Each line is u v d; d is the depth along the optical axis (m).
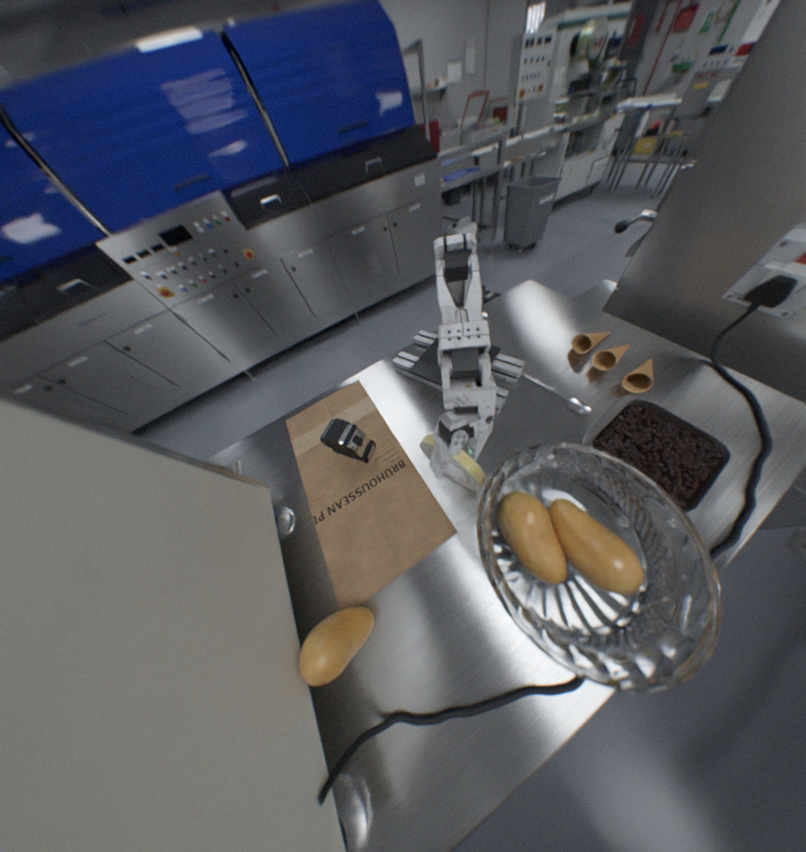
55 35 1.709
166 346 1.514
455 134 3.405
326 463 0.455
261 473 0.474
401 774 0.223
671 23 3.153
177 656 0.156
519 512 0.229
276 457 0.490
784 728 0.596
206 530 0.236
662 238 0.460
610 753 0.641
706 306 0.456
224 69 1.105
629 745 0.642
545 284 2.091
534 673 0.249
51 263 1.143
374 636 0.294
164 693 0.139
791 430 0.334
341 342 2.137
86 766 0.099
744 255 0.379
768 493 0.297
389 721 0.241
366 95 1.384
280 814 0.152
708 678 0.683
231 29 1.107
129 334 1.365
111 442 0.196
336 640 0.244
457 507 0.369
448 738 0.232
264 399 1.882
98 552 0.149
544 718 0.228
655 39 3.375
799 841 0.494
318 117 1.344
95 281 1.168
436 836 0.197
